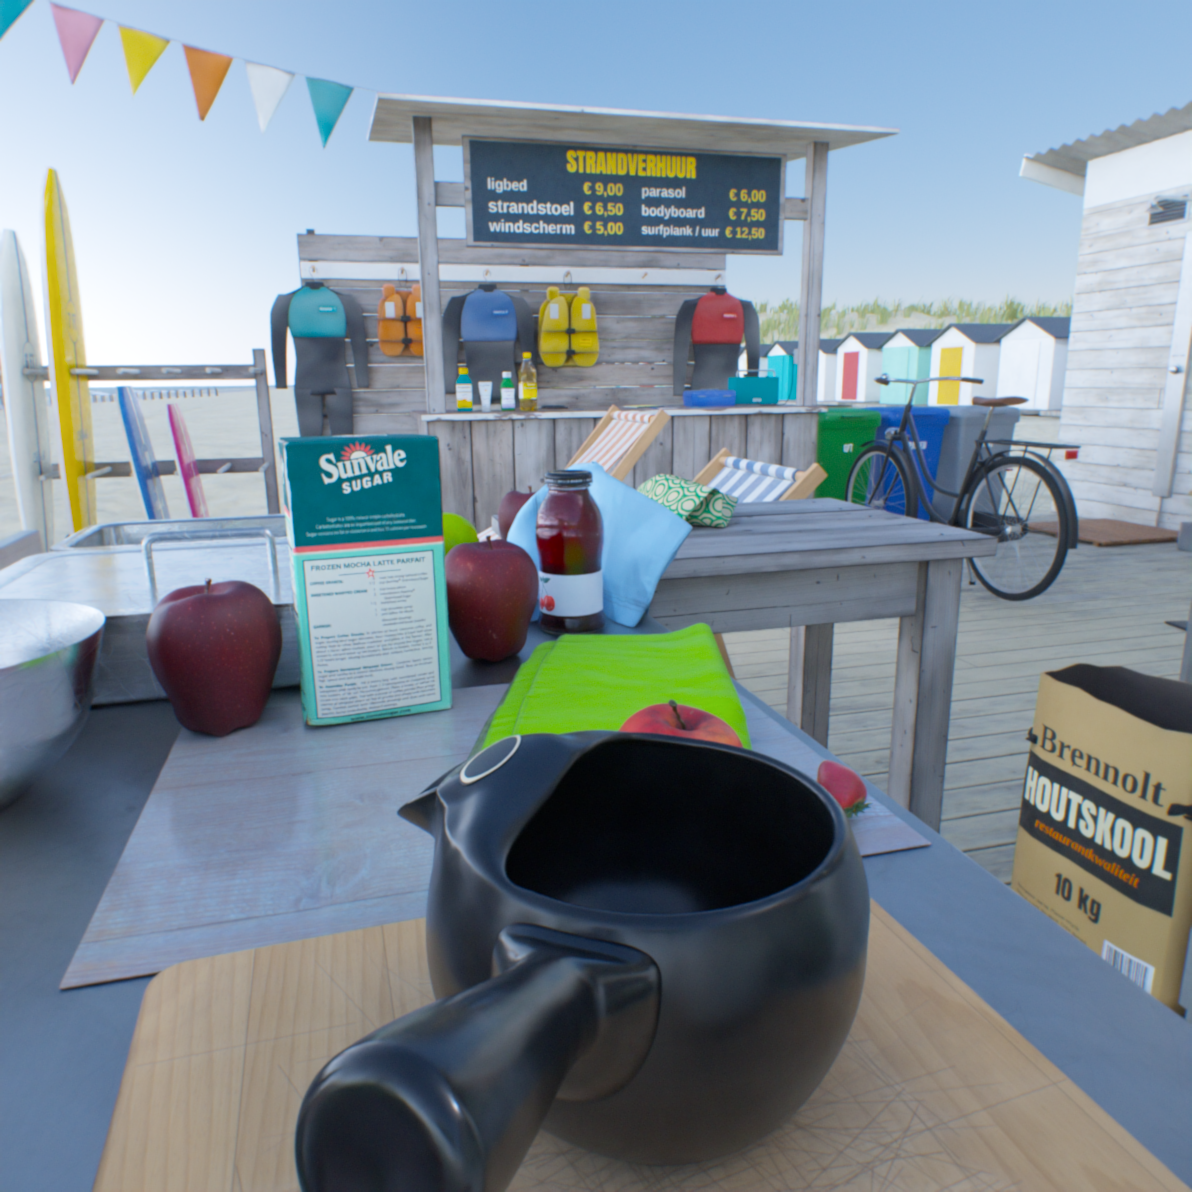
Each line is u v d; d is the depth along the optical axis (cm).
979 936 34.0
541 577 74.9
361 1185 12.0
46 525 492.7
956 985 27.9
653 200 415.5
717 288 585.5
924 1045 25.5
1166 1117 25.6
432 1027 12.9
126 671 58.7
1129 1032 28.9
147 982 31.9
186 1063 25.1
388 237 534.1
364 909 36.0
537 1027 14.4
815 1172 21.4
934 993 27.6
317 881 38.0
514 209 400.2
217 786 47.2
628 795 29.0
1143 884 152.8
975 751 265.5
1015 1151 21.9
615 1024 17.1
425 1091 11.7
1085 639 376.7
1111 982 31.3
